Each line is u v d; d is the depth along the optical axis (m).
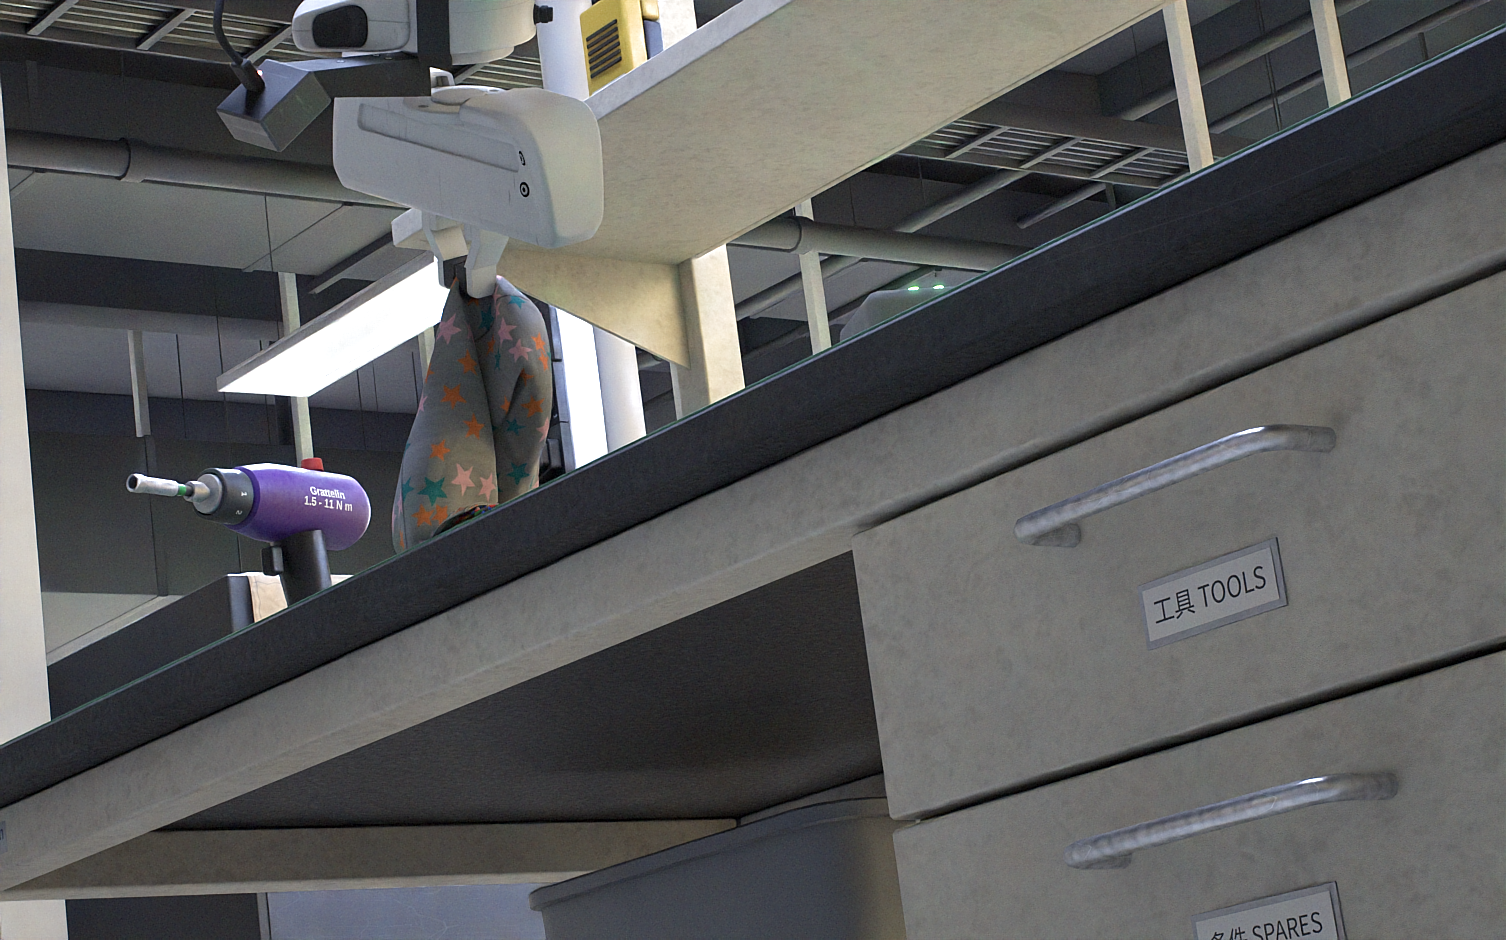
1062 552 1.343
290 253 12.468
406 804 2.298
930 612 1.405
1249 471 1.263
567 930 2.252
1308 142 1.199
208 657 1.829
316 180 9.767
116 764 1.974
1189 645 1.284
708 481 1.509
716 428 1.472
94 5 8.227
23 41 11.598
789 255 13.287
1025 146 10.168
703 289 2.688
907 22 2.244
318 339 9.430
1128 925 1.303
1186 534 1.288
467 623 1.679
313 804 2.247
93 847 2.048
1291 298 1.243
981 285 1.337
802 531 1.468
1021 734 1.357
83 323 14.756
